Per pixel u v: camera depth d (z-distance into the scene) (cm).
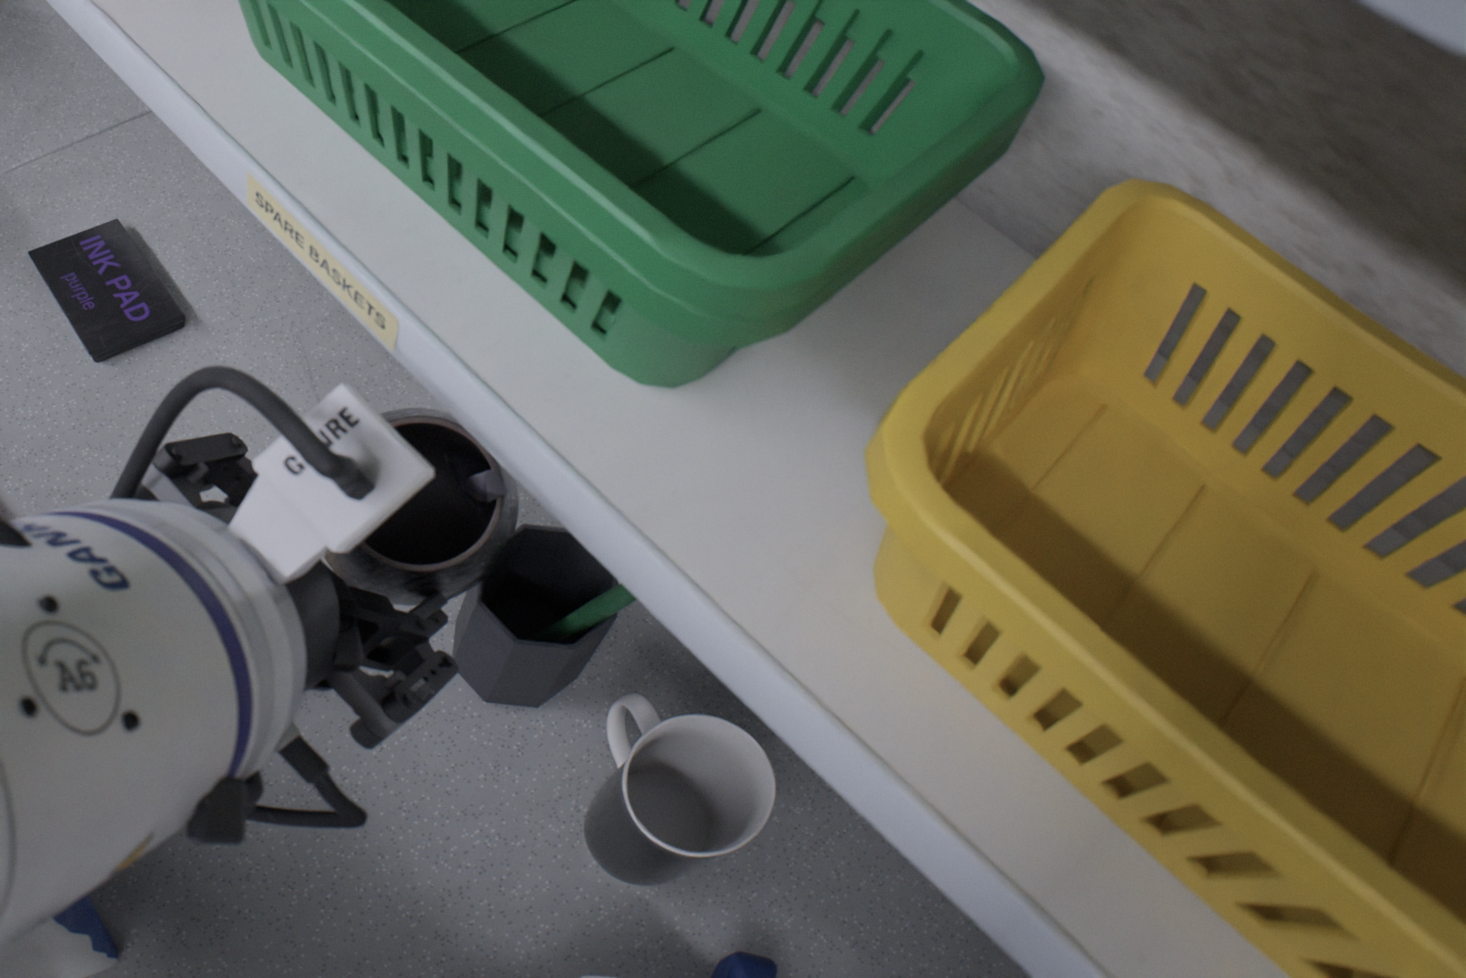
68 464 75.5
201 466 44.1
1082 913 23.4
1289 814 18.7
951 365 27.6
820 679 28.7
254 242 90.5
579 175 30.5
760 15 43.3
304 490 32.3
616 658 66.2
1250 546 30.7
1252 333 30.9
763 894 54.9
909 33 38.6
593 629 57.8
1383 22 27.9
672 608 31.7
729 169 41.3
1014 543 31.3
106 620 25.9
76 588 26.3
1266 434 31.0
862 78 40.9
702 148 42.1
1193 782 19.9
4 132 98.6
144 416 78.5
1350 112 29.5
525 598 68.7
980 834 25.0
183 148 97.9
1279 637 28.2
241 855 57.1
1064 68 37.9
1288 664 27.7
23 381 80.2
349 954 53.1
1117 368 34.9
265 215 43.3
